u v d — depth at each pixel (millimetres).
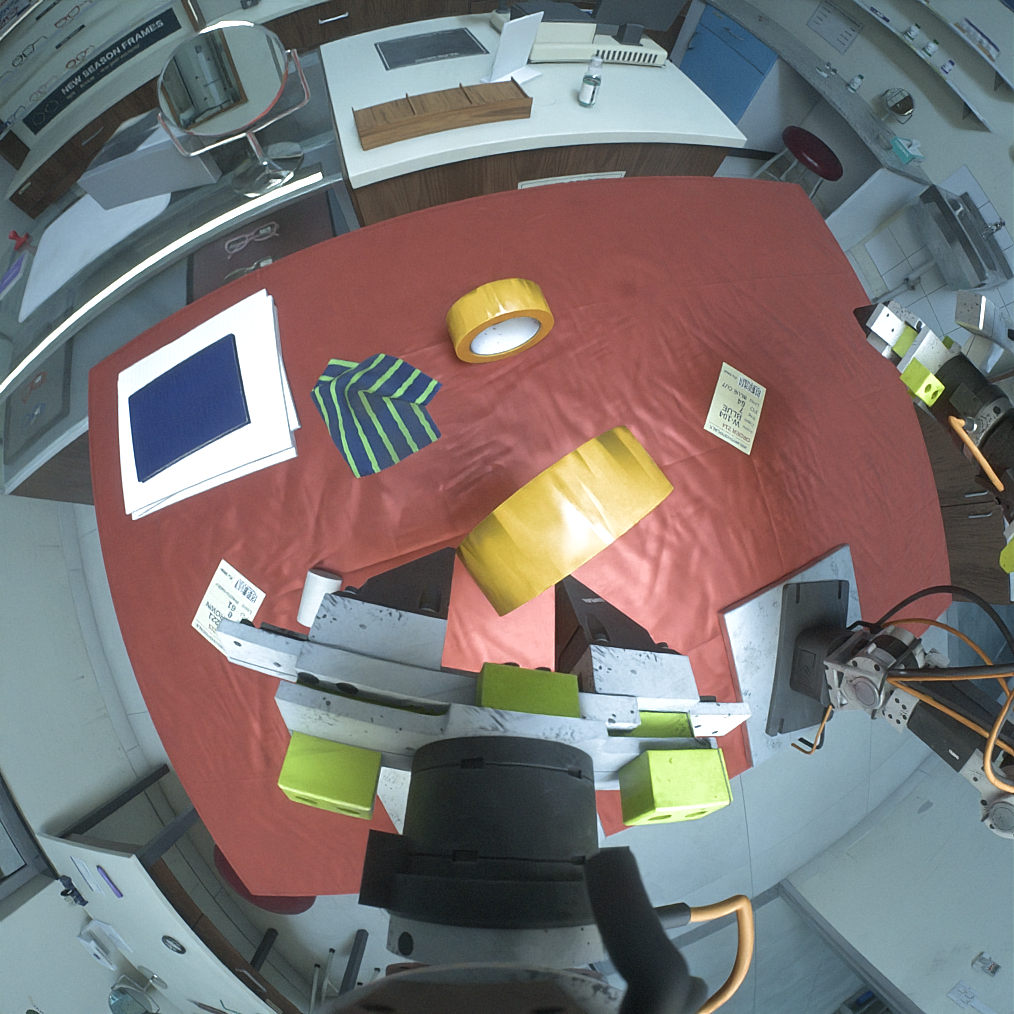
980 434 157
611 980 1192
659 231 515
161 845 612
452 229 497
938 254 849
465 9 914
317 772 105
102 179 342
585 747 107
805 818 1313
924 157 731
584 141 497
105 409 450
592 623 165
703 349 502
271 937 1070
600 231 509
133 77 599
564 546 164
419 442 470
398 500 466
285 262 481
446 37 492
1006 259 608
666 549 478
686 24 1062
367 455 453
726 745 463
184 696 428
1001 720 100
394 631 128
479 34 497
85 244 418
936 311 1108
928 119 573
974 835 664
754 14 828
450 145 461
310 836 423
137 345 460
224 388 432
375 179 472
